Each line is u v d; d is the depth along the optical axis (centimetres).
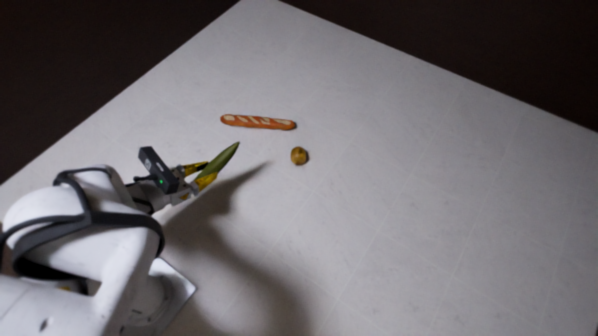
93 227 31.3
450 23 99.8
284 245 81.5
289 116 102.9
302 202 87.6
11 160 90.0
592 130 98.8
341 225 84.1
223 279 77.4
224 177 91.7
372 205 86.9
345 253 80.4
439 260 79.3
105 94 104.1
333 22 126.2
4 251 166.6
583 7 78.1
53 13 80.8
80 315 25.1
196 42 121.5
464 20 96.6
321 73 112.6
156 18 105.9
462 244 81.3
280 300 74.9
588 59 85.5
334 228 83.7
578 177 90.7
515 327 71.6
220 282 77.1
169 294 73.8
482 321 72.3
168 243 82.1
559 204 86.6
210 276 77.8
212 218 85.4
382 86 109.2
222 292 75.9
